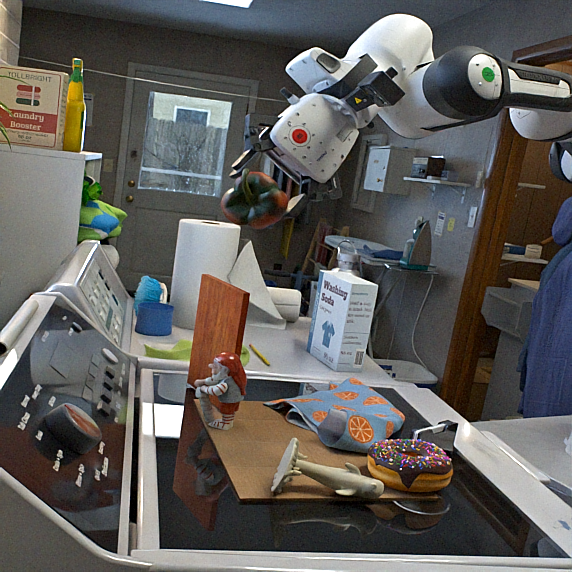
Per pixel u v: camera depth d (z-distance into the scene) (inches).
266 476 34.67
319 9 176.64
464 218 151.62
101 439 33.84
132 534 29.74
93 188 82.04
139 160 236.95
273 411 44.04
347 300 58.98
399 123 40.08
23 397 30.54
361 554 28.74
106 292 62.49
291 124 35.83
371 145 218.89
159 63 230.88
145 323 64.40
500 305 137.61
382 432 39.91
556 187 212.03
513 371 134.48
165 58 230.82
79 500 27.05
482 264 144.58
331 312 61.52
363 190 221.62
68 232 78.63
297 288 146.66
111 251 82.24
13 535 24.29
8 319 79.80
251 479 34.14
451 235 156.90
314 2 170.02
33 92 76.59
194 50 231.65
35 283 79.35
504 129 138.92
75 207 78.13
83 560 24.91
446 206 161.16
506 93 36.71
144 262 245.24
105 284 64.34
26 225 77.75
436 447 36.69
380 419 40.38
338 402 46.60
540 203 212.41
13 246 78.05
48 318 42.64
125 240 242.33
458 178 156.71
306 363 61.68
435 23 176.41
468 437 43.95
